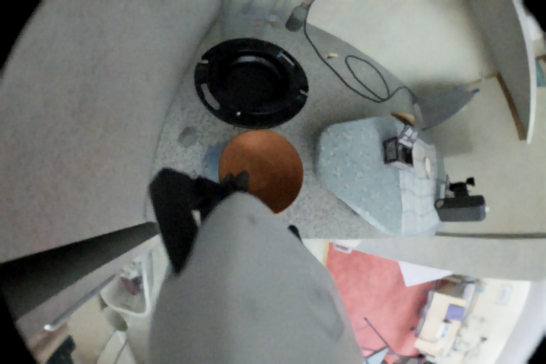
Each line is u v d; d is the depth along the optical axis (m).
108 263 0.113
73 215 0.065
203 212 0.097
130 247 0.178
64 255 0.070
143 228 0.301
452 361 1.162
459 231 0.401
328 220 0.321
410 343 1.882
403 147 0.326
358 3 0.268
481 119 0.325
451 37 0.223
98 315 0.447
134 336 0.689
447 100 0.364
